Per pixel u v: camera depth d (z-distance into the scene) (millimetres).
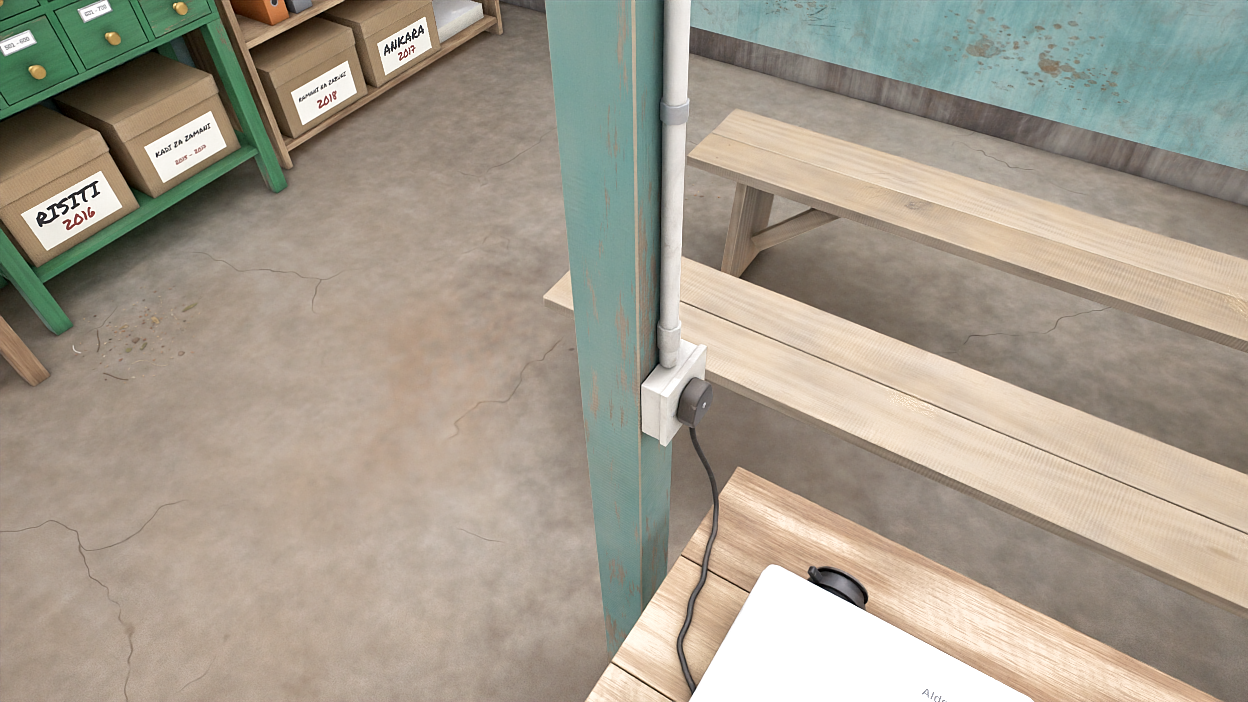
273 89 2719
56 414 2113
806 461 1965
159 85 2411
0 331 2049
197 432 2063
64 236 2271
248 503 1913
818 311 1694
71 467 1995
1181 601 1701
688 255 2503
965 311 2310
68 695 1612
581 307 810
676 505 1887
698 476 1941
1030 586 1731
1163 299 1700
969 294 2359
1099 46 2556
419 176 2824
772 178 2024
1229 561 1286
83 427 2081
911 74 2945
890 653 817
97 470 1987
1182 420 2028
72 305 2401
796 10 3028
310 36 2833
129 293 2432
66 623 1716
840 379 1564
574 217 726
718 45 3307
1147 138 2651
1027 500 1371
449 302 2378
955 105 2929
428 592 1748
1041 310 2307
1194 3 2351
